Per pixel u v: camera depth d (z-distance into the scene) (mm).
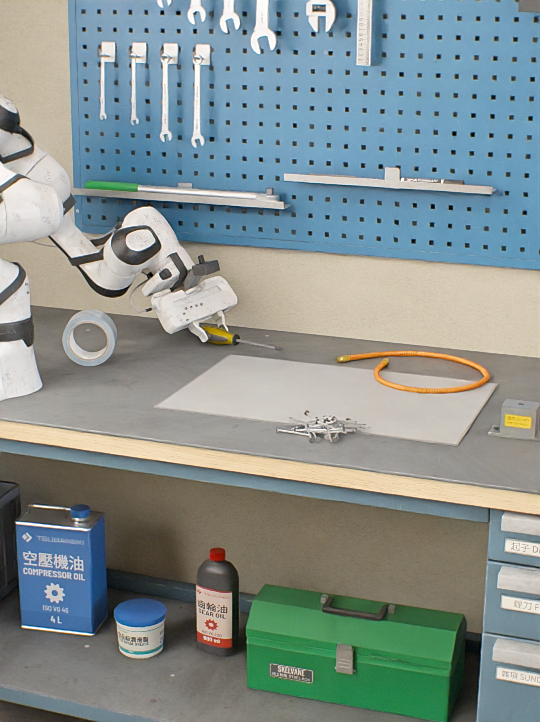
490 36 2569
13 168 2700
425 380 2558
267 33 2678
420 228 2723
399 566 2973
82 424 2300
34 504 2944
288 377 2570
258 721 2619
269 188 2780
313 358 2709
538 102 2570
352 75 2687
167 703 2681
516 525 2038
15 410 2371
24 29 2943
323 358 2709
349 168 2742
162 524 3166
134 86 2826
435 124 2654
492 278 2719
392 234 2748
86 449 2291
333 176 2731
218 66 2783
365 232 2768
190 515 3132
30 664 2828
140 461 2294
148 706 2670
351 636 2644
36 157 2710
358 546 2996
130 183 2897
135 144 2900
